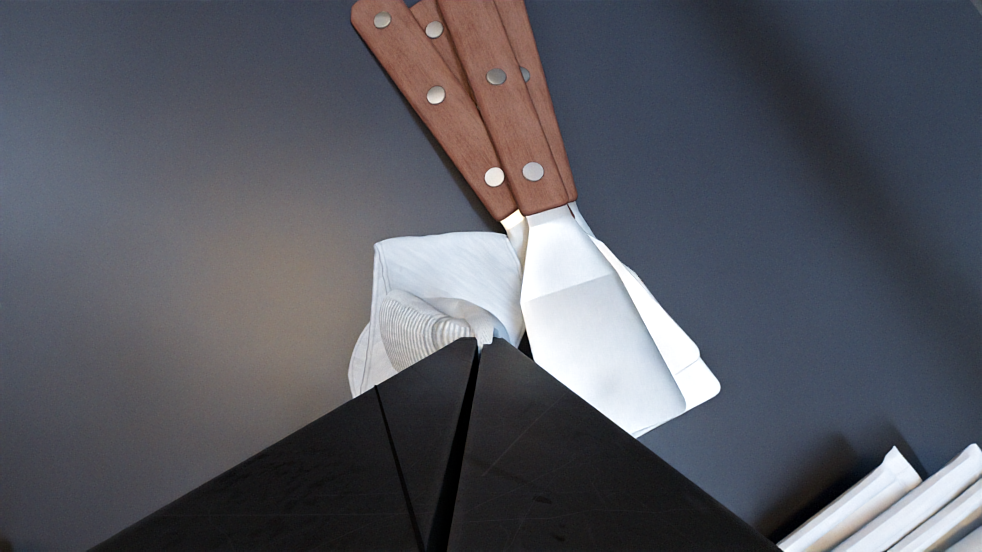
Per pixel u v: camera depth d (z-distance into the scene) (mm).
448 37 268
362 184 263
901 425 290
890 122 334
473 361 92
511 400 63
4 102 241
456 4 262
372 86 275
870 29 348
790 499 269
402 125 274
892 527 228
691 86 312
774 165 311
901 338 302
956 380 303
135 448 222
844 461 279
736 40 326
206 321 237
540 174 232
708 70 317
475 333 112
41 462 215
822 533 237
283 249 250
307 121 265
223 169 252
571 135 291
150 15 262
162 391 228
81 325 228
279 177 257
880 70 342
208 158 252
